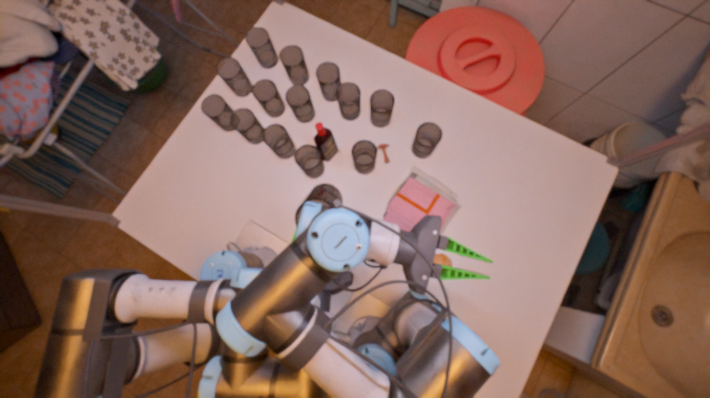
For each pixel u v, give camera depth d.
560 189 0.800
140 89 1.847
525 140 0.833
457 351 0.326
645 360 0.737
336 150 0.818
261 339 0.290
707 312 0.950
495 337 0.728
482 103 0.862
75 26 0.898
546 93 1.495
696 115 0.847
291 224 0.807
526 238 0.776
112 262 1.697
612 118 1.426
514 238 0.777
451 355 0.317
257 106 0.888
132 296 0.381
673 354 0.939
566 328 0.936
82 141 1.860
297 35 0.935
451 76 1.134
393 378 0.303
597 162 0.812
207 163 0.855
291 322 0.293
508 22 1.218
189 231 0.814
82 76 0.942
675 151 0.844
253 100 0.892
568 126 1.617
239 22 2.015
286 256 0.301
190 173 0.850
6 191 1.816
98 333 0.359
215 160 0.856
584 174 0.806
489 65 1.167
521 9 1.188
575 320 0.918
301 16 0.950
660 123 1.320
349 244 0.285
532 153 0.824
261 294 0.289
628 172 1.232
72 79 1.960
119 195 1.783
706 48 0.991
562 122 1.613
